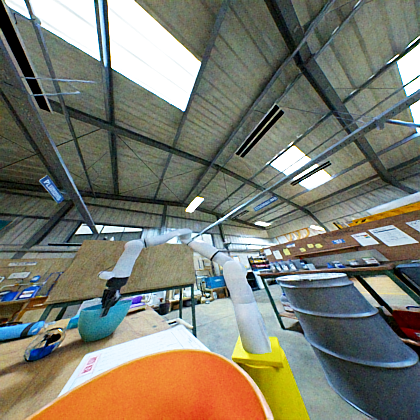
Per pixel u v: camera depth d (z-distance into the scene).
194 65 2.495
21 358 0.357
